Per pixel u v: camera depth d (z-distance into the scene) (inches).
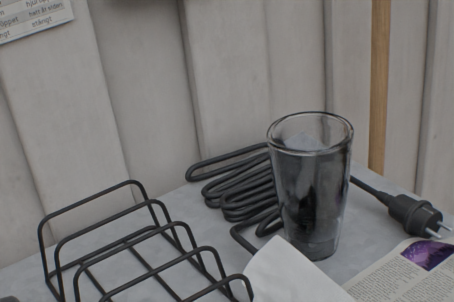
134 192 32.88
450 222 26.63
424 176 45.21
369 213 28.04
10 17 24.00
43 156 28.07
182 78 30.99
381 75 32.53
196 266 26.64
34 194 29.76
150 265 27.43
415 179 46.22
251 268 23.69
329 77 35.67
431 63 39.82
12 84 25.65
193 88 31.09
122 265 27.72
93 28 26.37
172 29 29.33
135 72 29.44
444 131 43.80
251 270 23.67
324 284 21.68
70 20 25.61
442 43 39.01
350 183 30.17
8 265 30.91
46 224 30.94
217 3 28.91
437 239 25.88
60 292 25.32
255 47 31.34
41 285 27.44
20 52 25.15
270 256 23.59
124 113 30.22
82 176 29.69
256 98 33.02
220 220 29.33
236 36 30.40
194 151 33.67
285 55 33.74
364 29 34.73
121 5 27.38
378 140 35.05
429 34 38.86
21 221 30.09
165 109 31.37
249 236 28.03
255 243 27.56
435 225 25.49
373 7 30.53
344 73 35.58
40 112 26.94
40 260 28.93
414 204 25.47
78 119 28.10
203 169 34.35
